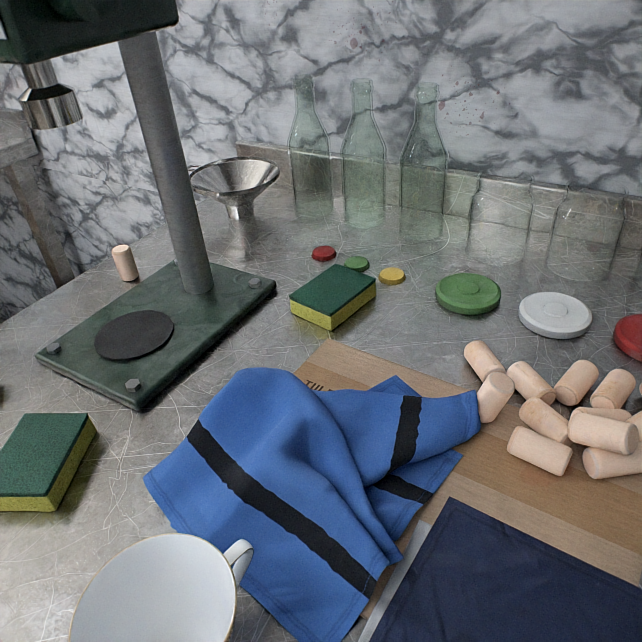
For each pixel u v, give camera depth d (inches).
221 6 30.01
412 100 27.30
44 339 22.32
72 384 19.91
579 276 23.20
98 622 11.03
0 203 57.33
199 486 15.39
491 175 26.78
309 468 14.54
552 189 25.12
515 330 20.58
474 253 25.37
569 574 12.75
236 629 12.52
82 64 38.57
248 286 23.60
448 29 24.52
